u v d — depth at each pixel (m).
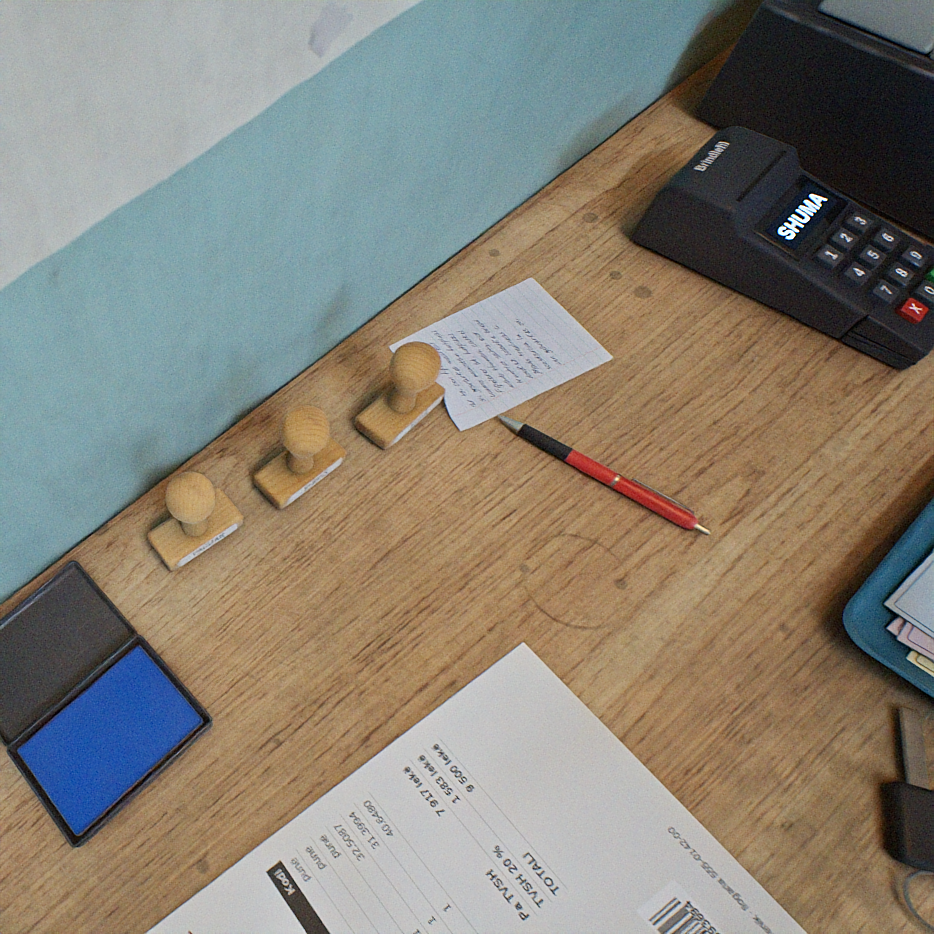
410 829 0.405
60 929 0.410
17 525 0.446
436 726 0.426
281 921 0.395
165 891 0.410
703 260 0.521
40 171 0.271
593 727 0.413
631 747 0.407
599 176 0.588
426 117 0.412
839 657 0.411
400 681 0.441
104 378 0.393
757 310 0.514
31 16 0.227
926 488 0.444
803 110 0.532
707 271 0.525
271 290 0.439
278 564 0.485
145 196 0.315
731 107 0.569
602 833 0.390
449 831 0.401
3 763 0.455
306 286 0.463
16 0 0.220
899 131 0.494
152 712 0.441
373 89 0.363
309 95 0.335
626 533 0.459
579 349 0.520
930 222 0.508
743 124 0.569
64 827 0.425
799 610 0.425
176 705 0.441
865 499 0.446
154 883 0.413
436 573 0.466
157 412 0.457
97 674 0.460
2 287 0.300
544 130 0.522
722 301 0.521
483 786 0.408
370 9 0.320
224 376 0.480
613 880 0.381
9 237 0.283
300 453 0.453
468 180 0.502
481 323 0.543
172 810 0.428
